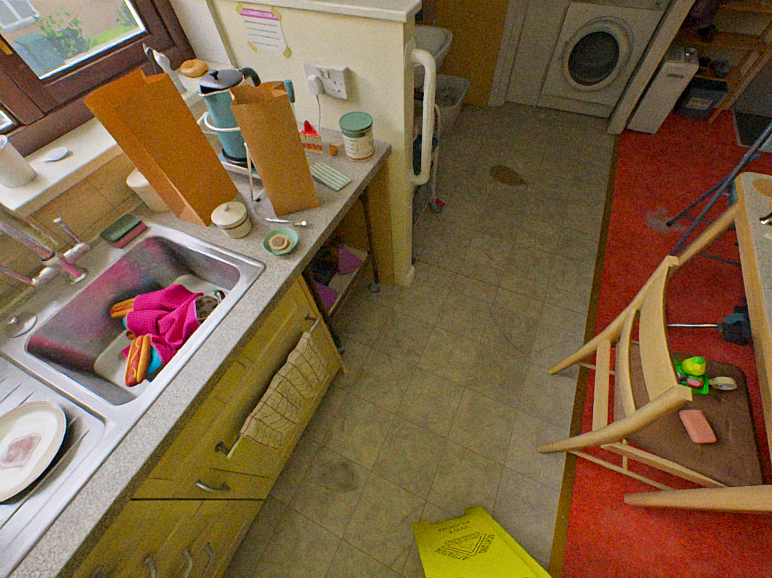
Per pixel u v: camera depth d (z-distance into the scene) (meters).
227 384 0.779
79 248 0.820
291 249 0.846
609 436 0.941
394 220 1.442
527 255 1.946
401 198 1.317
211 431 0.770
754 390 1.471
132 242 0.905
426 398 1.502
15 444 0.617
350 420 1.460
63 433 0.615
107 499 0.566
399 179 1.242
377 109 1.049
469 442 1.393
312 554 1.203
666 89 2.293
